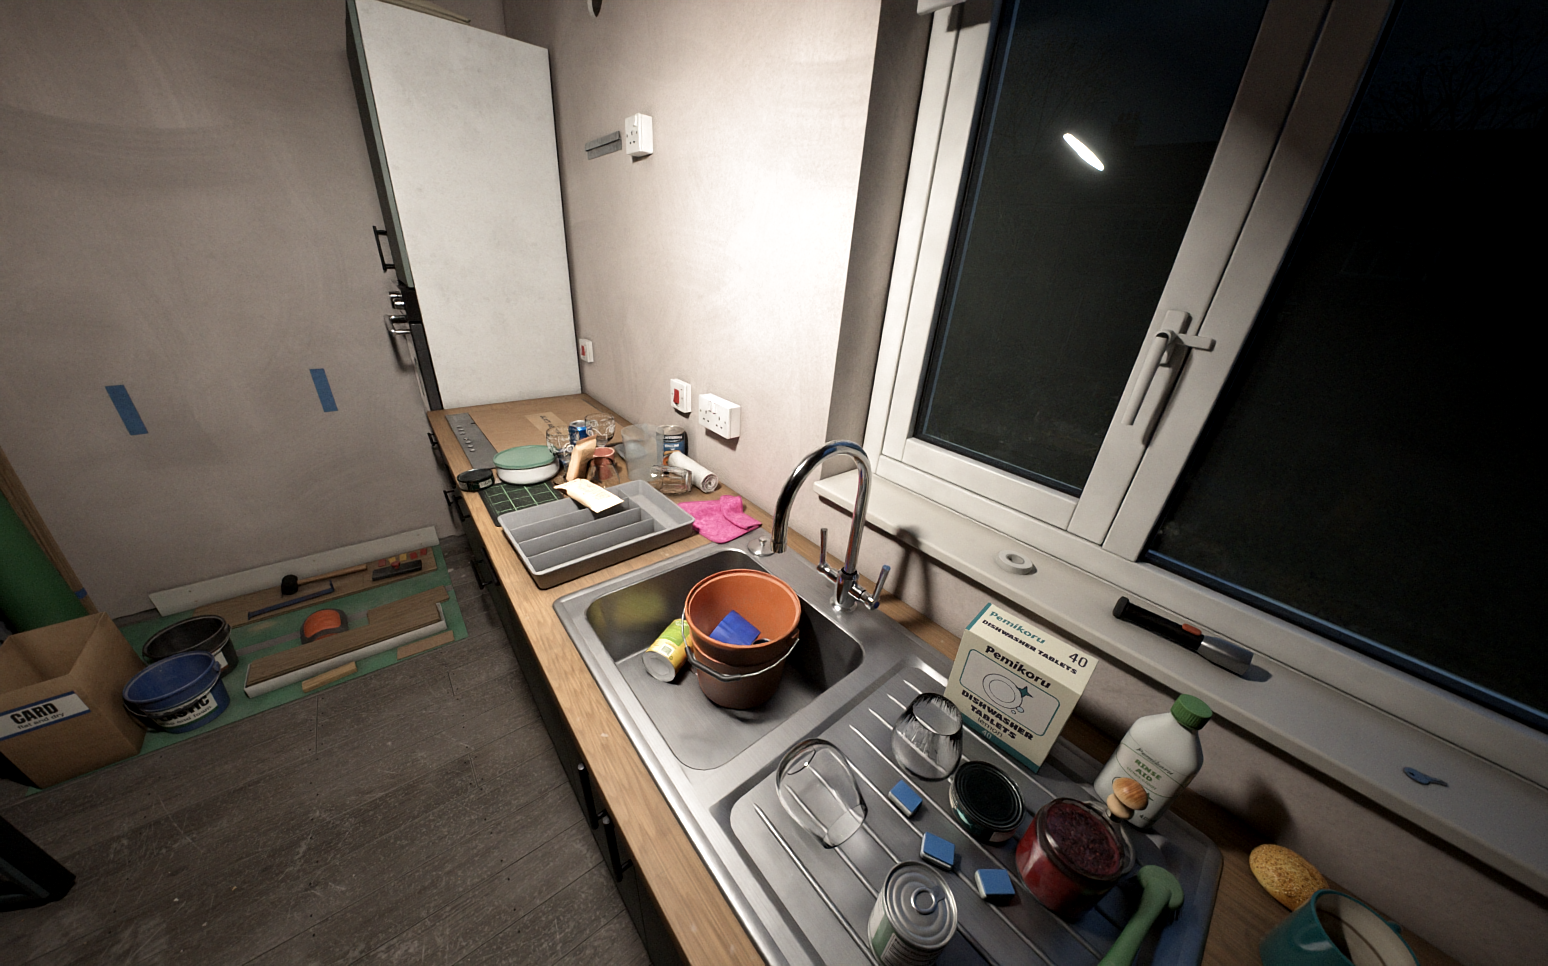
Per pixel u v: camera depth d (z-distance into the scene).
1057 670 0.549
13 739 1.111
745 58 0.884
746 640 0.859
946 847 0.502
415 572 2.209
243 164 1.521
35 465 1.450
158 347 1.551
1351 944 0.400
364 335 1.931
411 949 1.009
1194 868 0.500
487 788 1.357
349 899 1.077
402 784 1.341
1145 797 0.473
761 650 0.767
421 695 1.621
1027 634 0.600
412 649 1.792
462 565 2.308
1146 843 0.529
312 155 1.624
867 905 0.462
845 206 0.796
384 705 1.570
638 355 1.568
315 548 2.100
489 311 1.714
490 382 1.810
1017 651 0.575
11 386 1.356
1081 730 0.667
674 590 0.971
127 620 1.757
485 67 1.431
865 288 0.876
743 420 1.186
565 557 0.932
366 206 1.778
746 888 0.463
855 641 0.807
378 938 1.019
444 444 1.437
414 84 1.342
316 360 1.858
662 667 0.879
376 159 1.450
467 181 1.520
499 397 1.852
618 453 1.429
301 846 1.164
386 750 1.428
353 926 1.032
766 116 0.881
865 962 0.420
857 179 0.764
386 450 2.144
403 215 1.448
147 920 0.980
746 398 1.154
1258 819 0.540
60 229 1.312
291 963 0.957
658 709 0.839
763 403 1.106
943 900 0.405
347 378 1.948
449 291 1.609
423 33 1.308
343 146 1.668
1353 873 0.478
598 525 1.030
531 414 1.725
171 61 1.329
